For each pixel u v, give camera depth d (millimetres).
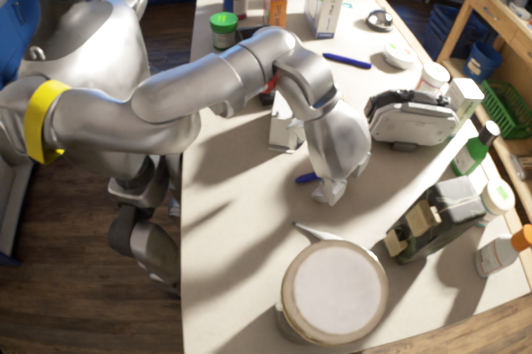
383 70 681
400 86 653
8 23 1069
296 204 475
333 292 234
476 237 457
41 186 1439
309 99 319
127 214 636
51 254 1245
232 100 294
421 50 754
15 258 1202
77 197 1425
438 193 325
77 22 324
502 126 1575
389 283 413
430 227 334
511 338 1123
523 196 1359
